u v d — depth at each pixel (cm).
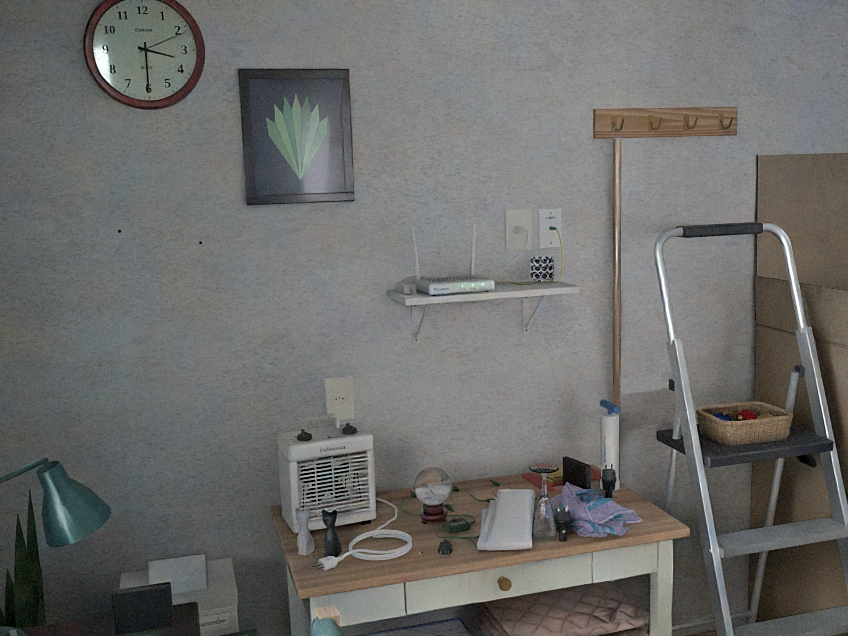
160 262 235.5
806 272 290.2
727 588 302.5
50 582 239.8
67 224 227.8
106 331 234.3
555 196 264.0
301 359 249.9
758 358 287.4
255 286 243.4
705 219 279.2
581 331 272.9
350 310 251.8
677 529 226.0
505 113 255.9
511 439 271.7
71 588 241.6
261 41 234.4
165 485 244.5
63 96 223.2
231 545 252.2
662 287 242.1
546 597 253.1
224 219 238.5
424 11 245.1
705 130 272.8
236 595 227.8
